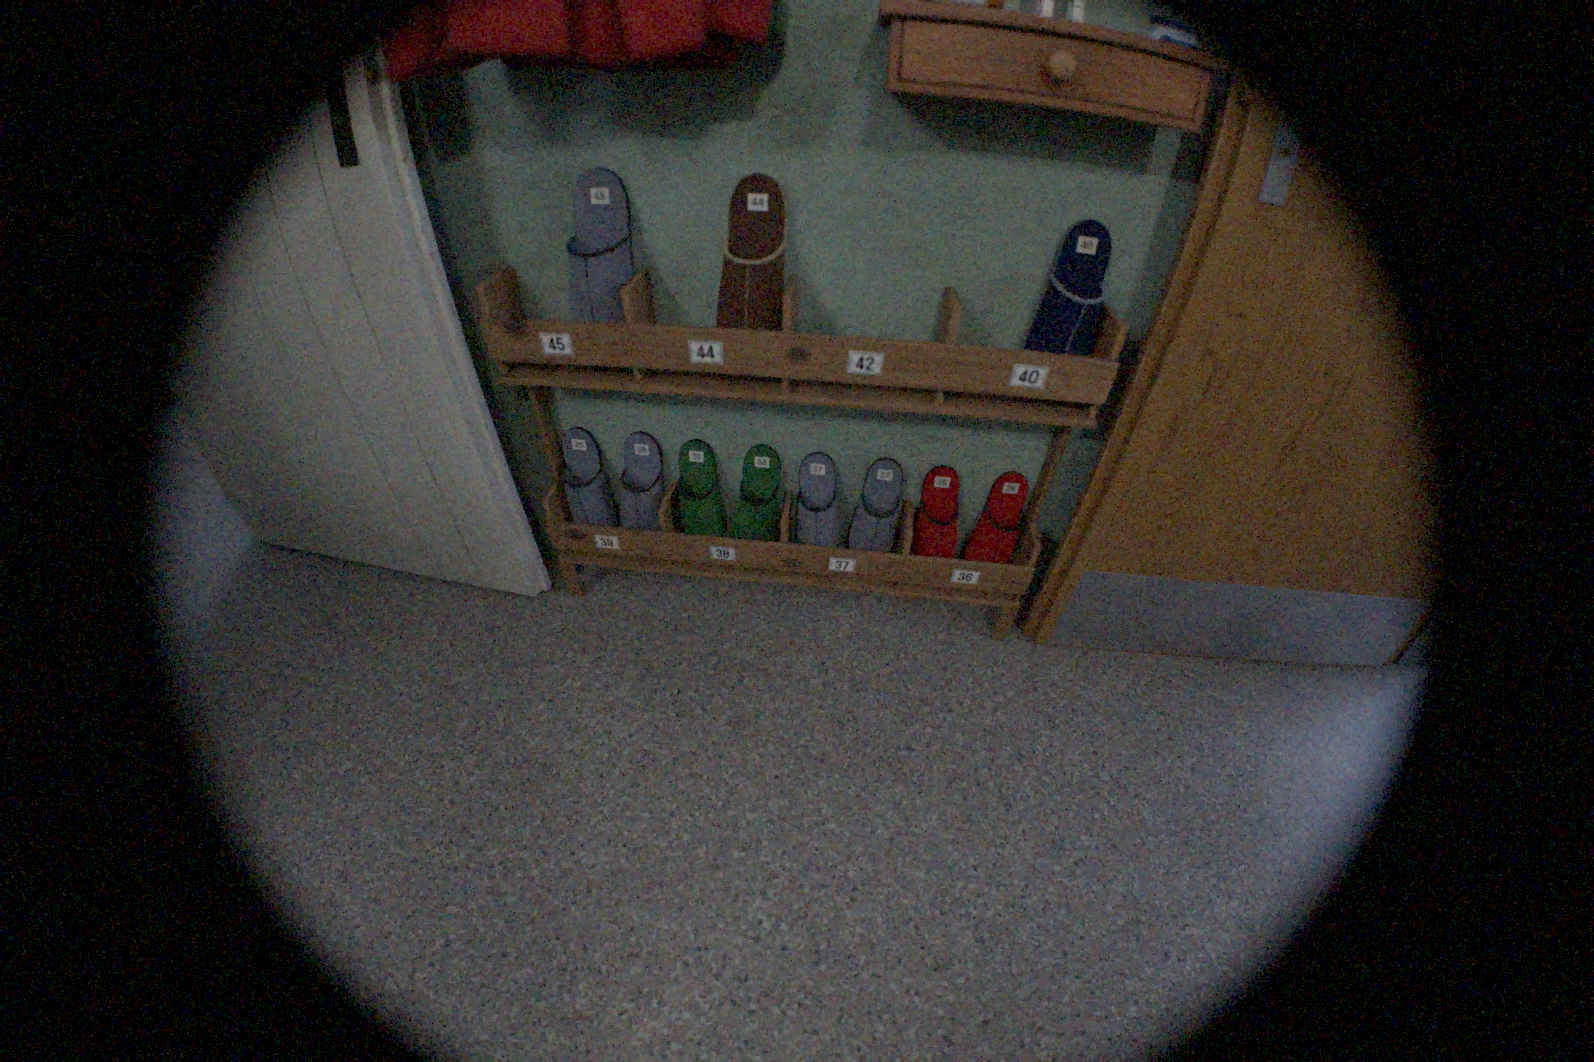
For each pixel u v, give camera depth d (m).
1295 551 0.934
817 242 0.828
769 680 1.113
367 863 0.810
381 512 1.157
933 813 0.921
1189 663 1.154
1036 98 0.576
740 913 0.800
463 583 1.285
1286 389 0.747
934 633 1.210
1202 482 0.870
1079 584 1.047
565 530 1.126
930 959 0.755
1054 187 0.736
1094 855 0.863
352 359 0.897
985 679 1.124
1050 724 1.048
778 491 1.114
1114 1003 0.695
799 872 0.848
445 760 0.959
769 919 0.795
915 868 0.854
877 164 0.748
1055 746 1.014
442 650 1.140
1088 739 1.023
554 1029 0.668
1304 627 1.055
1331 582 0.970
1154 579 1.017
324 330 0.866
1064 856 0.863
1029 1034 0.675
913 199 0.772
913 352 0.803
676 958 0.750
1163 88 0.543
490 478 1.034
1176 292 0.707
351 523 1.207
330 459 1.078
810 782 0.959
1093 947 0.758
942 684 1.114
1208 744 1.008
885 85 0.665
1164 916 0.783
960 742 1.020
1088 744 1.016
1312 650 1.098
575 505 1.135
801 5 0.629
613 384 0.894
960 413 0.858
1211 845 0.863
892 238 0.811
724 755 0.993
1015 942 0.769
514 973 0.718
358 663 1.102
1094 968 0.735
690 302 0.911
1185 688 1.106
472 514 1.101
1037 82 0.564
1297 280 0.647
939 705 1.078
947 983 0.730
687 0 0.497
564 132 0.755
